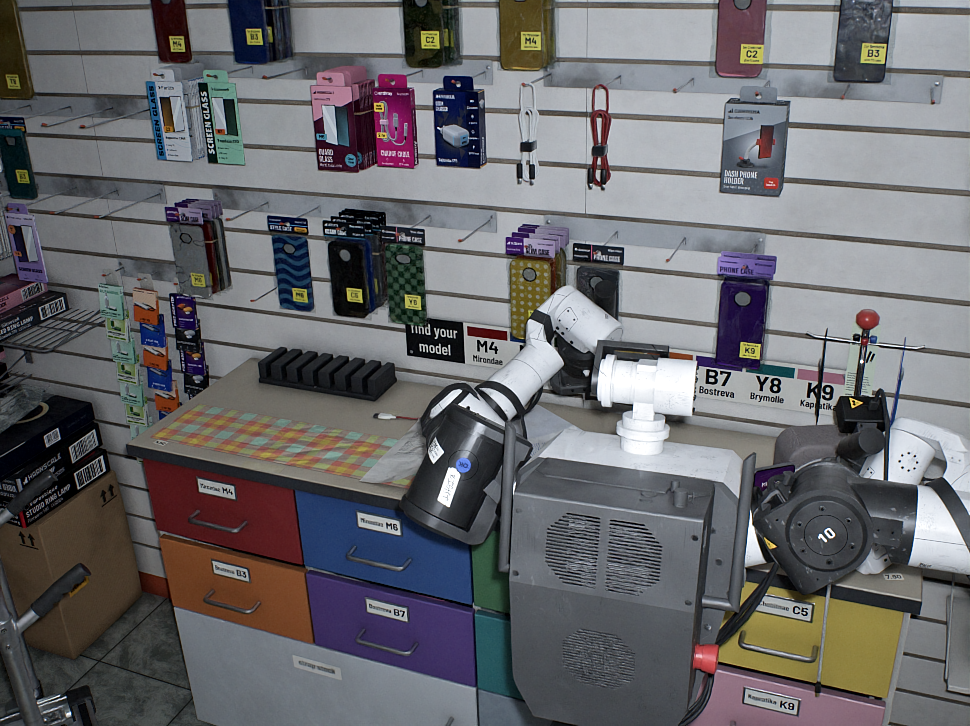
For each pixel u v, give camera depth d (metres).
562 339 1.661
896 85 1.665
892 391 1.883
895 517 1.063
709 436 2.018
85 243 2.520
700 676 1.136
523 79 1.914
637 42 1.804
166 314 2.511
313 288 2.303
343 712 2.176
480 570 1.858
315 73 2.075
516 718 1.980
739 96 1.774
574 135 1.920
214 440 2.067
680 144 1.849
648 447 1.179
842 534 1.037
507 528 1.150
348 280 2.089
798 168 1.785
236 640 2.216
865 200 1.763
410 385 2.278
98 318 2.550
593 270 1.869
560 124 1.922
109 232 2.474
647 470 1.123
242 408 2.199
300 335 2.373
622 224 1.952
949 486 1.066
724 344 1.828
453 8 1.824
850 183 1.773
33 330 2.726
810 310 1.881
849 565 1.042
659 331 2.017
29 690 1.778
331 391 2.243
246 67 2.108
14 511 2.038
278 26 1.971
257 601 2.134
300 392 2.264
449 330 2.199
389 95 1.878
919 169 1.707
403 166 1.927
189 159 2.124
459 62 1.945
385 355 2.301
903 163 1.713
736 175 1.677
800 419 1.977
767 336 1.934
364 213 2.107
